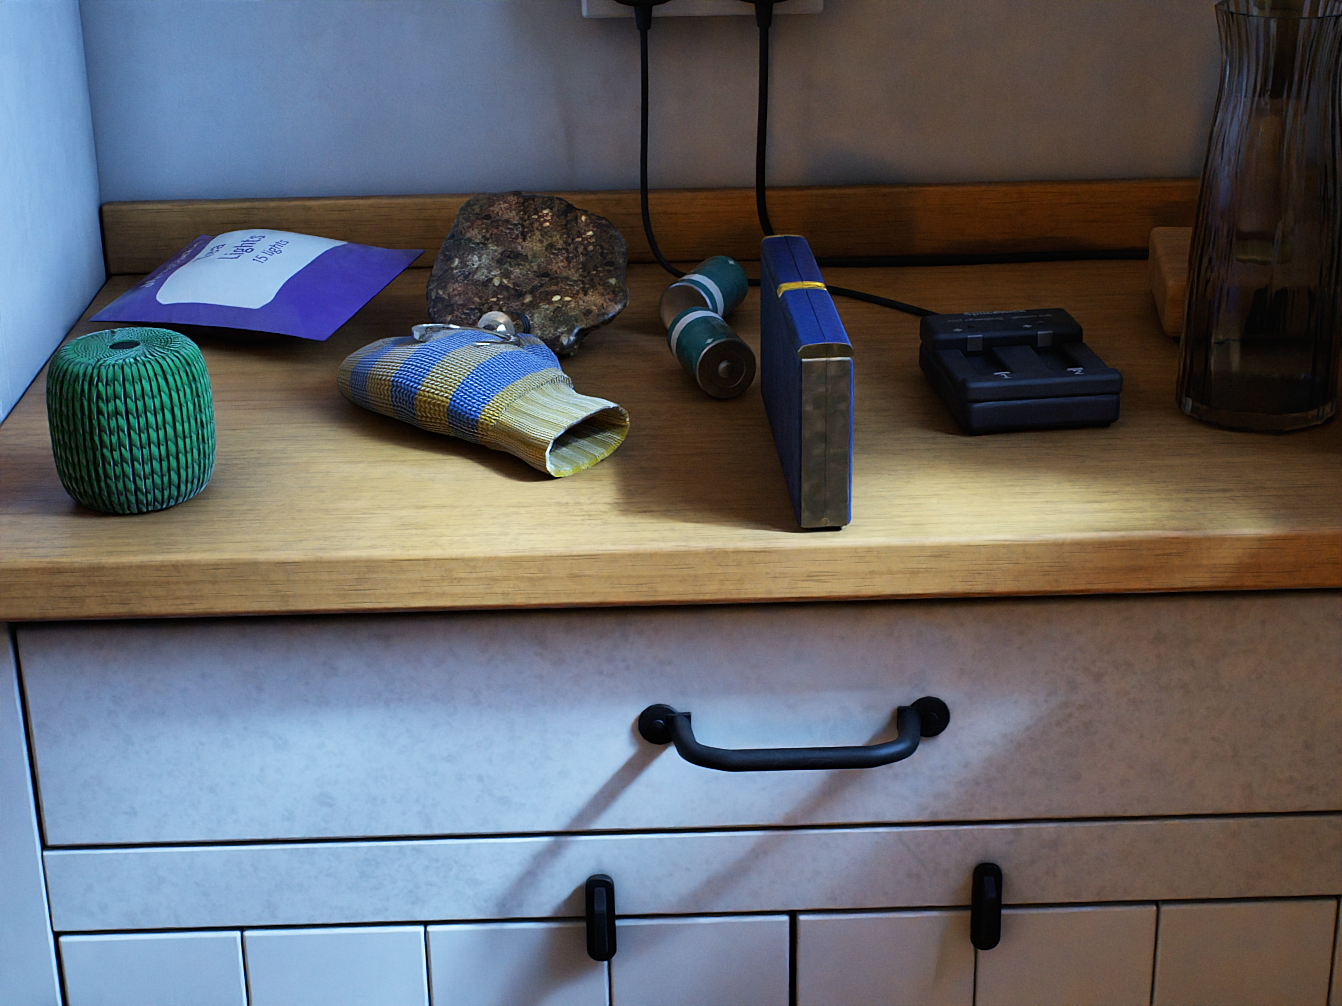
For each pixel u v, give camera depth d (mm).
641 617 1032
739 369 1168
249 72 1374
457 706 1046
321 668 1037
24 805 1059
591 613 1032
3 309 1173
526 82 1382
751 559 999
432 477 1076
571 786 1064
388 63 1375
